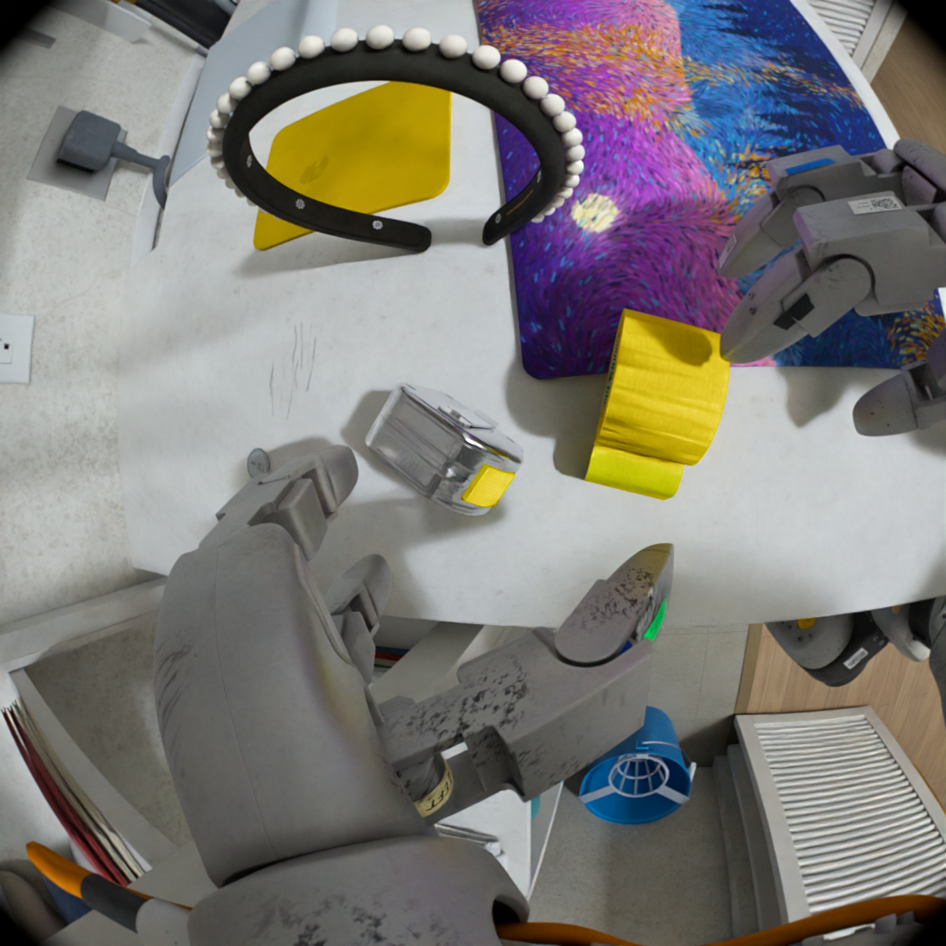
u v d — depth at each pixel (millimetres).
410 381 231
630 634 83
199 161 290
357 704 62
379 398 238
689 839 748
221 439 288
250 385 273
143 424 332
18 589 228
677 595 194
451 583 234
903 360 135
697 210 167
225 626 61
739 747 946
